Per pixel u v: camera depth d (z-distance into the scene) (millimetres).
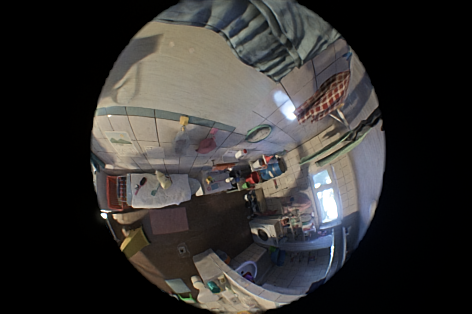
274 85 336
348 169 819
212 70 228
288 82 326
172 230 1021
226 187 1311
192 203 1510
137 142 332
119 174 474
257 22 56
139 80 128
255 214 2133
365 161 315
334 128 1066
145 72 124
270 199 2137
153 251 548
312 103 274
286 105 476
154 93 202
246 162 1526
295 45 71
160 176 692
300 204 1476
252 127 609
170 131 396
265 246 1527
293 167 1749
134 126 247
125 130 221
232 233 1688
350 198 676
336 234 667
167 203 687
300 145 1648
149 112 248
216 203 1830
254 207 2246
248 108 437
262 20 52
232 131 586
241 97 364
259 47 97
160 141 424
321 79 296
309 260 786
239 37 79
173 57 142
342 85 136
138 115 223
